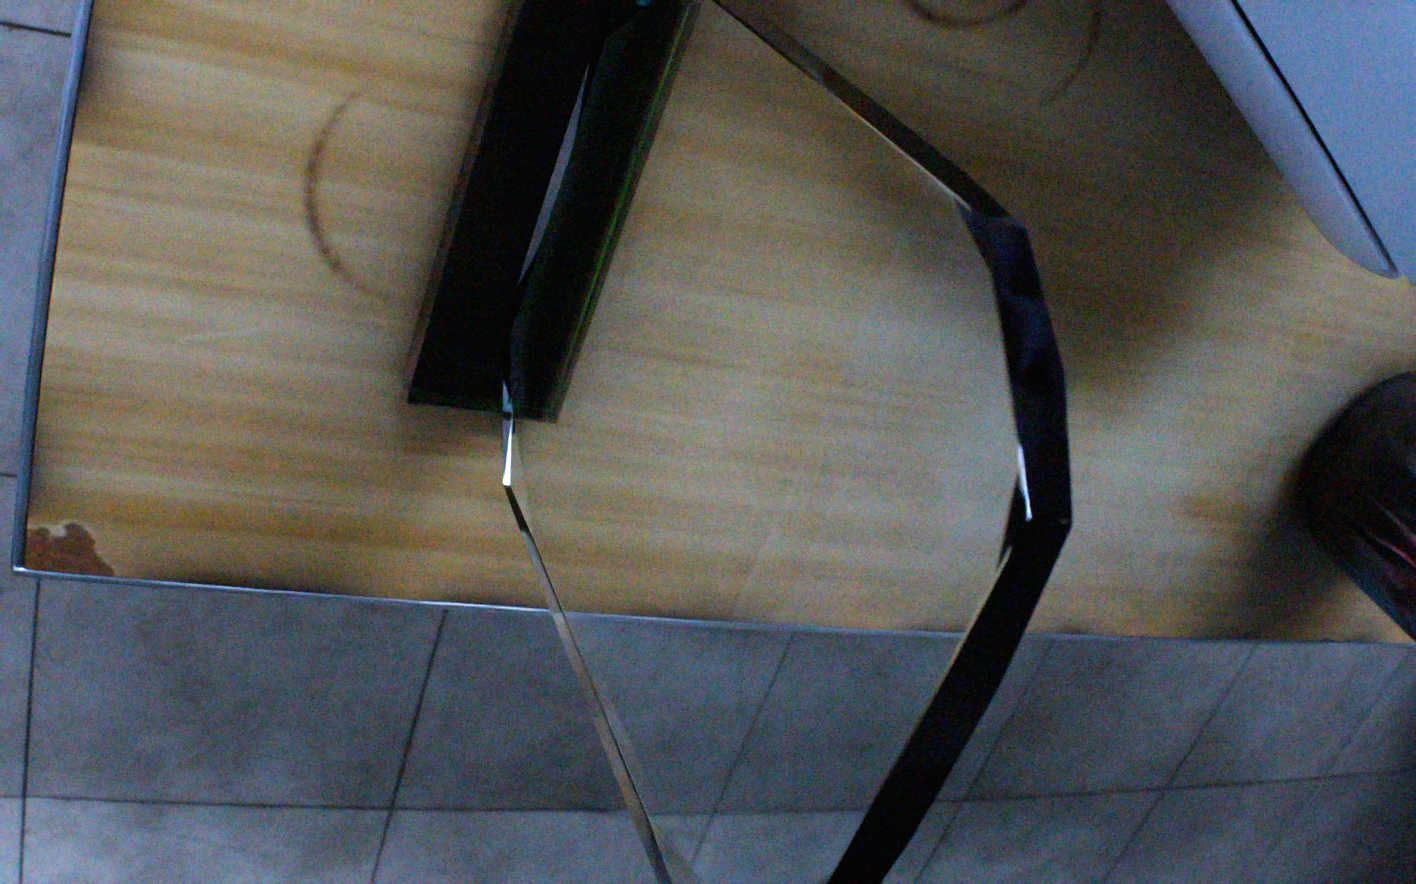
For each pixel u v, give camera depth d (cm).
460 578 39.9
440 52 31.4
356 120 31.5
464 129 32.6
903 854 187.4
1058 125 38.6
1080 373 44.1
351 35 30.4
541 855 161.3
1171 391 46.2
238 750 136.6
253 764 138.3
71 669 124.2
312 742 139.5
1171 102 39.5
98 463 33.8
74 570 35.2
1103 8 36.9
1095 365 44.2
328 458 36.2
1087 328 43.2
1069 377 44.1
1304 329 47.0
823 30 34.5
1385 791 234.8
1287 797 220.9
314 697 136.4
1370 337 48.6
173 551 36.0
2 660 120.9
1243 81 32.1
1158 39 38.1
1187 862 219.9
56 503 33.9
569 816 159.1
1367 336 48.5
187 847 141.4
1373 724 218.7
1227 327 45.5
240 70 29.9
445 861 156.2
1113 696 184.7
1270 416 48.8
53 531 34.3
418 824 151.4
